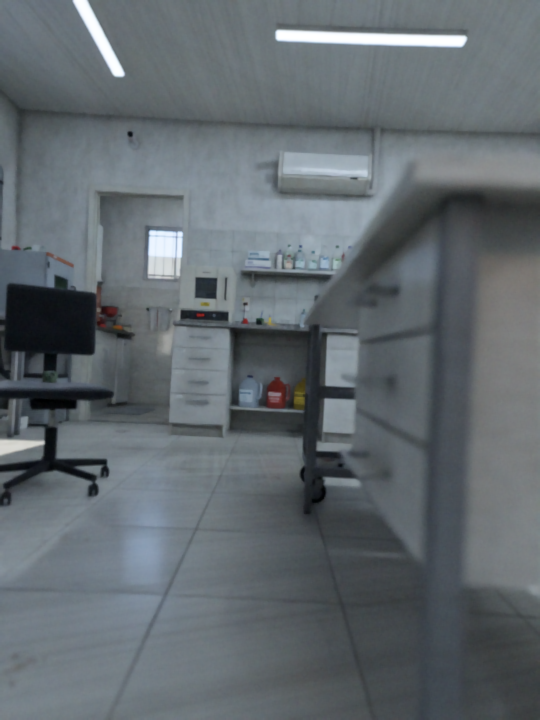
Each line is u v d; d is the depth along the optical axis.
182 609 1.115
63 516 1.705
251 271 3.970
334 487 2.279
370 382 0.572
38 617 1.063
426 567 0.439
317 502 1.997
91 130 4.118
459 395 0.423
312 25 2.922
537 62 3.194
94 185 4.106
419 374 0.486
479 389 0.455
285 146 4.108
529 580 0.455
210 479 2.311
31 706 0.805
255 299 4.097
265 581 1.272
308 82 3.488
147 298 5.864
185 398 3.530
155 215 5.867
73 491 2.015
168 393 5.860
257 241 4.097
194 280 3.643
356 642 1.019
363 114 3.885
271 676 0.898
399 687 0.889
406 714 0.824
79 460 2.146
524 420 0.455
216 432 3.586
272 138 4.109
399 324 0.574
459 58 3.171
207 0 2.773
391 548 1.552
